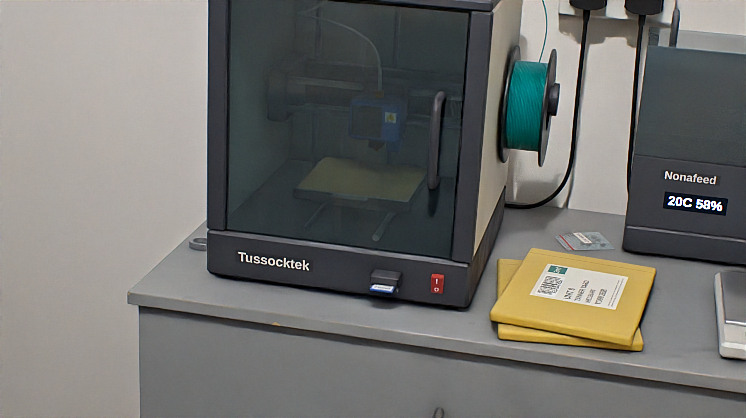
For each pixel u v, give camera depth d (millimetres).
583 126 1681
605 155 1686
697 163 1487
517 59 1464
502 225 1624
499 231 1602
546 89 1392
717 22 1599
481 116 1273
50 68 1834
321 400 1356
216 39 1312
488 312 1356
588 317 1297
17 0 1812
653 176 1504
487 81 1268
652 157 1497
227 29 1307
